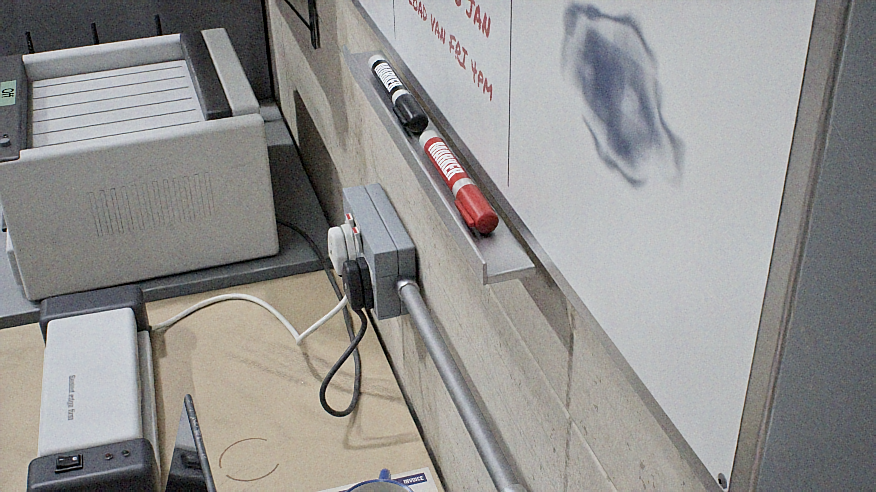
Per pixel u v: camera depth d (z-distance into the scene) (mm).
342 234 1171
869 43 226
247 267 1516
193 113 1517
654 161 496
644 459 614
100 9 1862
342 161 1444
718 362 470
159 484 1112
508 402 873
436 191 751
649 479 612
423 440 1246
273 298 1449
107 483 1063
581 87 561
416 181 1047
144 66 1671
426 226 1041
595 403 675
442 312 1040
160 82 1615
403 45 922
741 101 414
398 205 1148
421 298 1068
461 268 941
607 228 564
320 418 1239
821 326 263
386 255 1080
